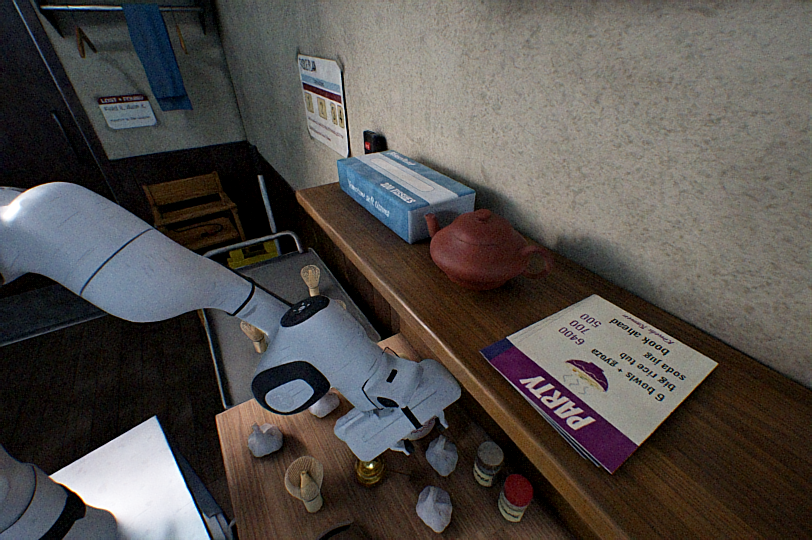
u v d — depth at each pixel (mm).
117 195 1971
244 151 2211
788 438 235
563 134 378
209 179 2067
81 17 1597
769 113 243
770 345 282
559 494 549
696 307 320
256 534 557
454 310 342
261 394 479
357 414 560
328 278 1222
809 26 217
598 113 340
